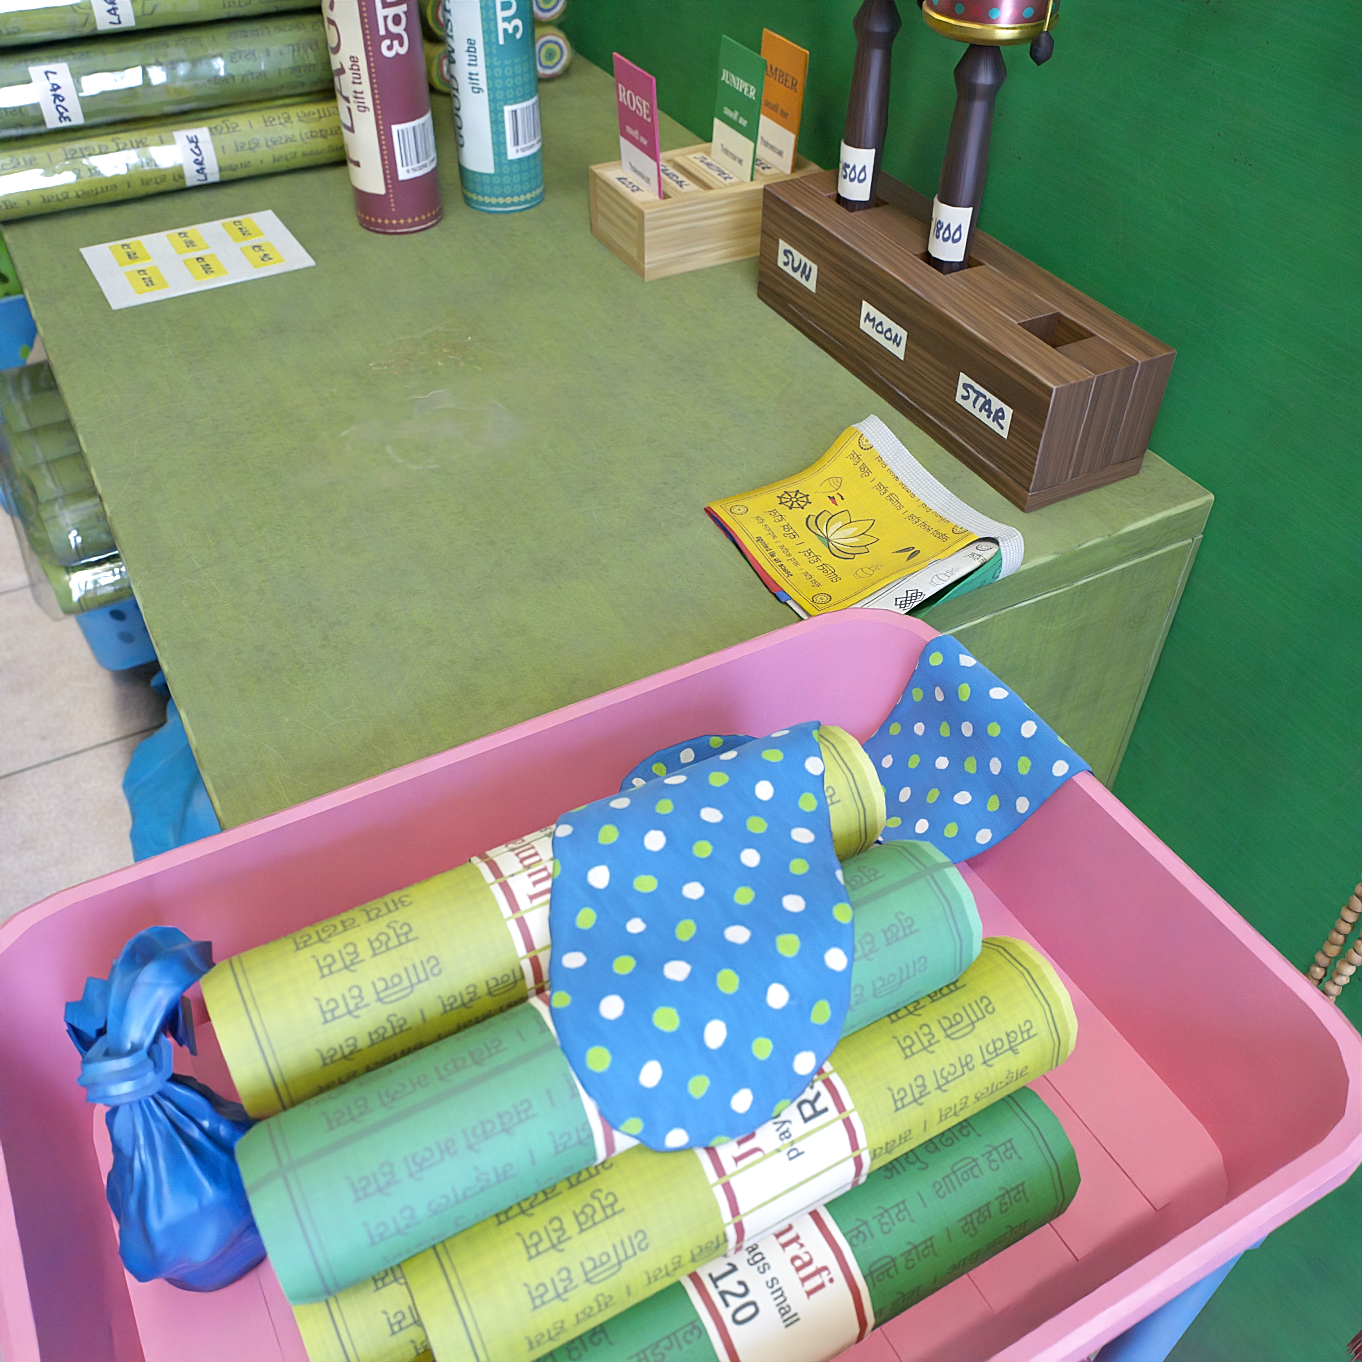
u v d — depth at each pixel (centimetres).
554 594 57.5
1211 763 70.8
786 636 49.7
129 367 71.4
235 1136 37.0
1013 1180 37.1
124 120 84.8
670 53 97.9
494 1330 31.0
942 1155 37.3
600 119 99.8
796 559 58.9
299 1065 32.7
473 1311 30.9
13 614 162.9
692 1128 32.2
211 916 42.9
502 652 54.6
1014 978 37.6
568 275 80.4
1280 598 62.9
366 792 43.5
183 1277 37.0
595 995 32.4
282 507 62.0
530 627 55.8
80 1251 36.1
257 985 32.9
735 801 37.4
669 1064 31.8
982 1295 38.6
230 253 81.5
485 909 34.8
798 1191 34.2
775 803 37.6
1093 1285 38.9
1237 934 39.8
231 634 55.2
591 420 68.1
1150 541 63.5
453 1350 30.7
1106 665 69.1
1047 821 46.1
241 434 66.6
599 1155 31.9
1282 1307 81.0
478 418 68.1
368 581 58.0
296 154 89.3
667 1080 31.8
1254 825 69.4
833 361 73.0
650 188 78.8
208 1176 35.4
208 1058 44.0
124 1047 34.0
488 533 60.7
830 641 50.7
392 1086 30.9
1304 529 60.3
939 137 74.0
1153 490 64.1
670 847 35.9
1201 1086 42.5
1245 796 69.3
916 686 50.4
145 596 57.0
